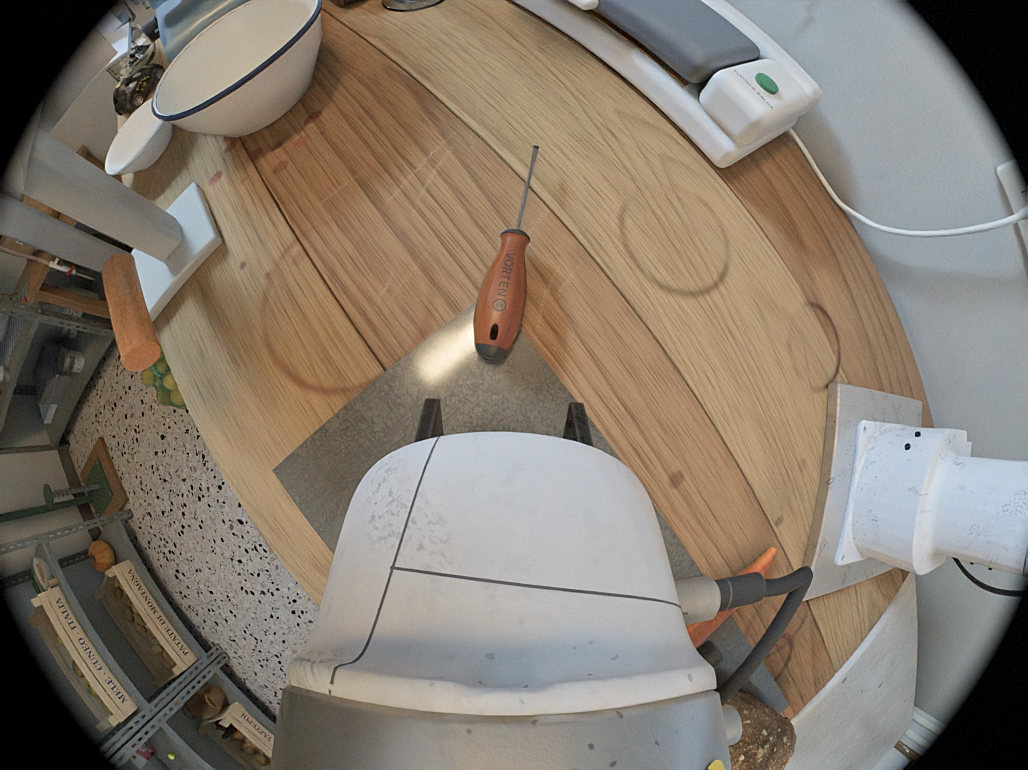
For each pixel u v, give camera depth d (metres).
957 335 0.186
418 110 0.224
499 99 0.229
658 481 0.222
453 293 0.219
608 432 0.221
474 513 0.059
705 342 0.229
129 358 0.114
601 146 0.232
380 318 0.216
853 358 0.240
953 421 0.223
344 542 0.063
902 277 0.230
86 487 0.833
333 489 0.207
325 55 0.223
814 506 0.230
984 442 0.179
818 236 0.243
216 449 0.204
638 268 0.228
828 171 0.244
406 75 0.226
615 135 0.233
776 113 0.164
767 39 0.169
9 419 0.578
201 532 1.000
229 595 0.994
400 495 0.065
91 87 0.333
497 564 0.051
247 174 0.214
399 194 0.220
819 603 0.228
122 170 0.172
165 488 0.995
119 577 0.741
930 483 0.145
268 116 0.200
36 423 0.761
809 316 0.237
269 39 0.191
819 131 0.221
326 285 0.217
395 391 0.212
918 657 0.346
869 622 0.233
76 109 0.338
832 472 0.218
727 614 0.199
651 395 0.224
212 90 0.192
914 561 0.142
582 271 0.225
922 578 0.329
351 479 0.208
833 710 0.257
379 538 0.058
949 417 0.229
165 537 0.981
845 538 0.211
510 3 0.239
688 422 0.225
